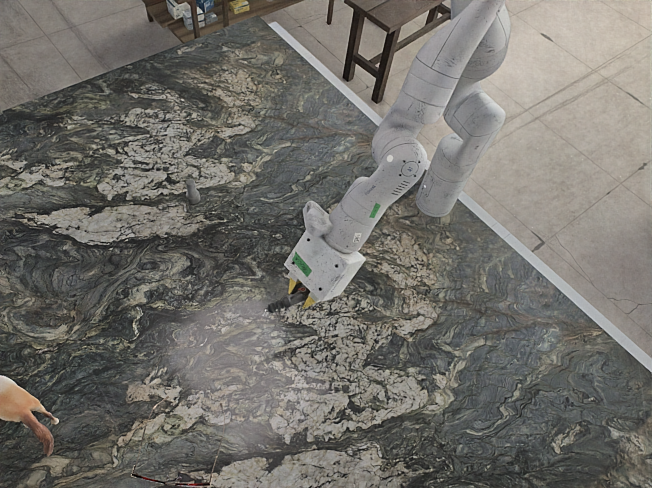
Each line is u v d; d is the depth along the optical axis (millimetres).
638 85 2754
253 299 1092
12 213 1150
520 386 1047
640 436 1017
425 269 1171
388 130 796
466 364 1060
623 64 2837
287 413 976
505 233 1248
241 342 1041
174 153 1281
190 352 1021
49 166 1225
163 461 916
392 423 985
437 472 947
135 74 1411
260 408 977
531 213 2237
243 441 944
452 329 1099
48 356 993
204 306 1074
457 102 1005
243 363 1019
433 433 982
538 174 2360
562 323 1131
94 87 1372
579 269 2106
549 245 2156
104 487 887
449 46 687
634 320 2006
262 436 951
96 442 922
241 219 1196
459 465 957
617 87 2732
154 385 982
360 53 2692
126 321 1043
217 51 1491
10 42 2489
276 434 955
